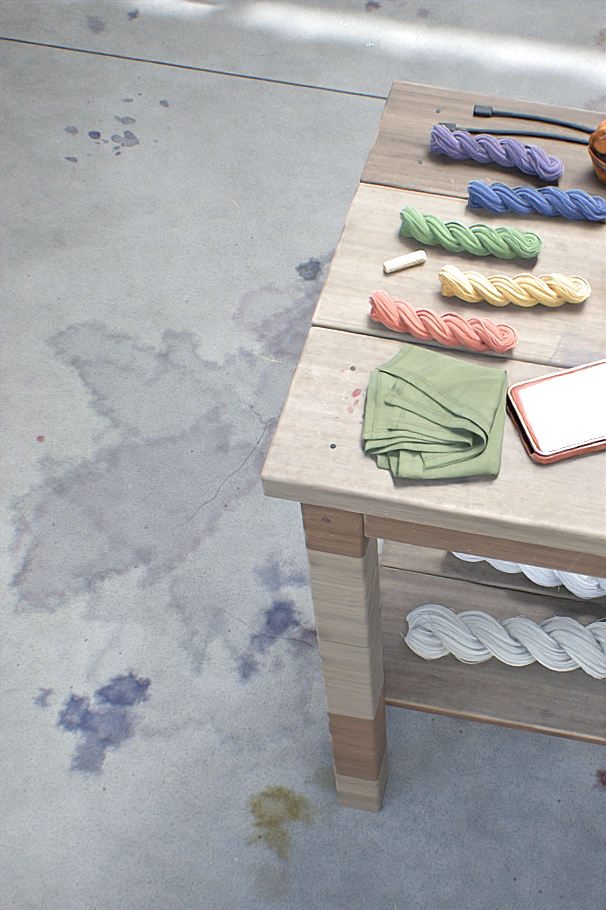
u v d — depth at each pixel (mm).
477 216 1251
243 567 1906
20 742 1743
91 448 2011
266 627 1854
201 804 1707
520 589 1655
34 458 1996
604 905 1658
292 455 1088
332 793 1723
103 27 2564
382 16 2621
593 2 2676
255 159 2378
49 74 2481
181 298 2186
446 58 2558
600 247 1235
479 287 1173
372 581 1279
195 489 1978
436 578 1656
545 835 1705
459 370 1117
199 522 1946
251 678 1810
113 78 2483
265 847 1680
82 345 2122
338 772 1618
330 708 1472
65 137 2388
